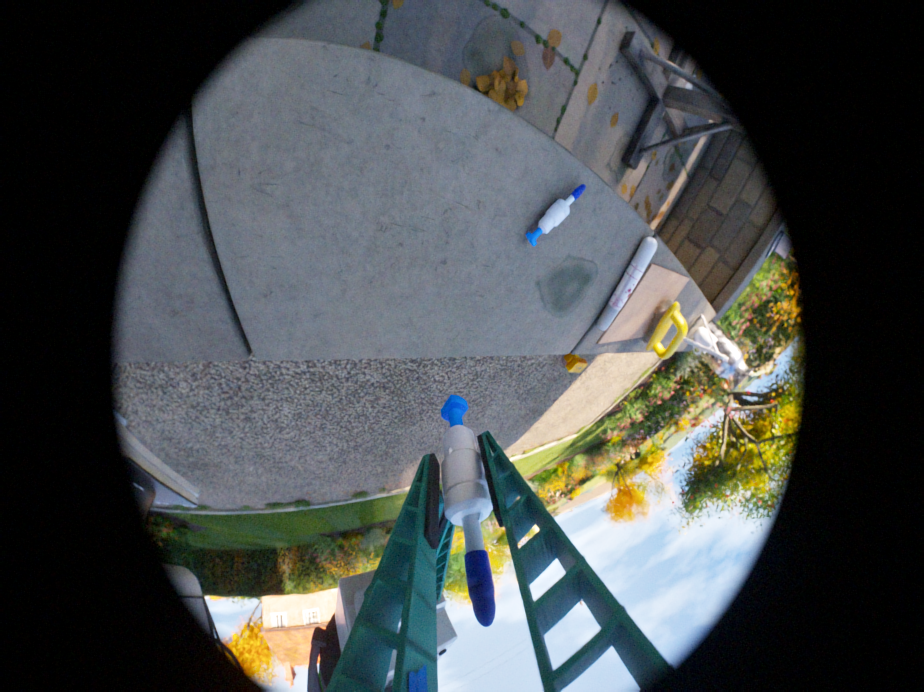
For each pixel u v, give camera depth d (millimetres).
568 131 576
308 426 1070
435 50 365
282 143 98
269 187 111
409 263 190
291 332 193
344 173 126
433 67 392
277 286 159
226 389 709
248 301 155
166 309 120
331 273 171
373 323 222
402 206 155
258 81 69
